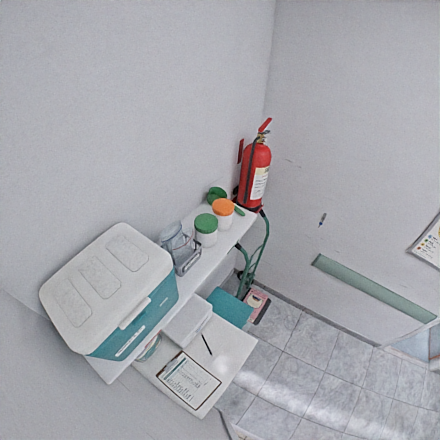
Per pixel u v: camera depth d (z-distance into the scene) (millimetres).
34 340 255
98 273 378
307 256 1436
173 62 417
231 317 1287
